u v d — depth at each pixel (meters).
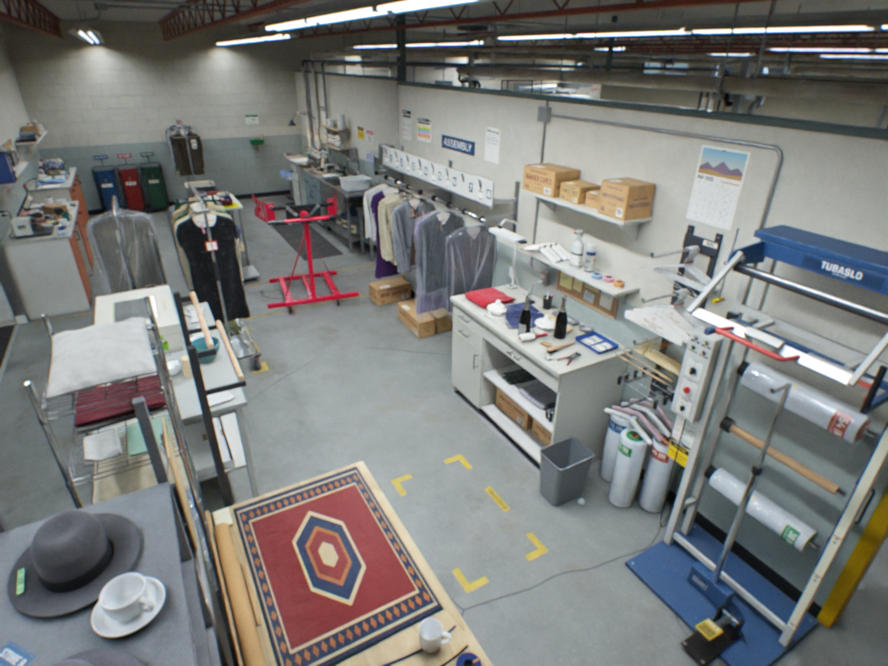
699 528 3.330
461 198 5.059
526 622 2.783
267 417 4.336
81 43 8.664
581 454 3.563
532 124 3.948
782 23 3.145
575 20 7.523
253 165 10.795
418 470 3.809
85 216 8.725
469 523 3.379
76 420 2.300
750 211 2.659
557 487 3.414
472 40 7.189
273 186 11.164
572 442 3.615
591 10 2.882
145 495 1.465
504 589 2.958
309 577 2.089
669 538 3.187
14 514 3.362
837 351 2.131
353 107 8.202
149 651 1.078
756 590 2.935
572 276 3.916
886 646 2.674
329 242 8.446
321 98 9.404
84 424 2.299
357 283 6.943
